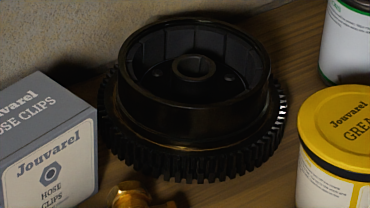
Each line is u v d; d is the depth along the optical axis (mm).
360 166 718
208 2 984
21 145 720
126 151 831
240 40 885
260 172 841
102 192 814
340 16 888
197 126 810
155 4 940
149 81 874
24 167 721
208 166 815
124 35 938
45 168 742
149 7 938
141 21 942
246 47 877
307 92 931
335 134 743
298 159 785
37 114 748
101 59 938
